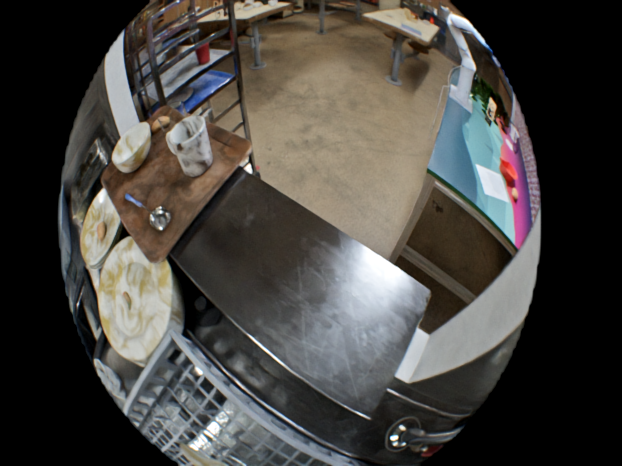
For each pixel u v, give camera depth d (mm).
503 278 165
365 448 304
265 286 389
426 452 193
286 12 3877
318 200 1684
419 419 319
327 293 382
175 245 425
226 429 321
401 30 1782
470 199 763
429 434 206
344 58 2810
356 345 340
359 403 293
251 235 434
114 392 255
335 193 1711
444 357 235
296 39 3196
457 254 1452
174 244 410
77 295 403
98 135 752
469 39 2618
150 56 605
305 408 360
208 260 411
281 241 428
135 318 368
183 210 460
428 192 913
